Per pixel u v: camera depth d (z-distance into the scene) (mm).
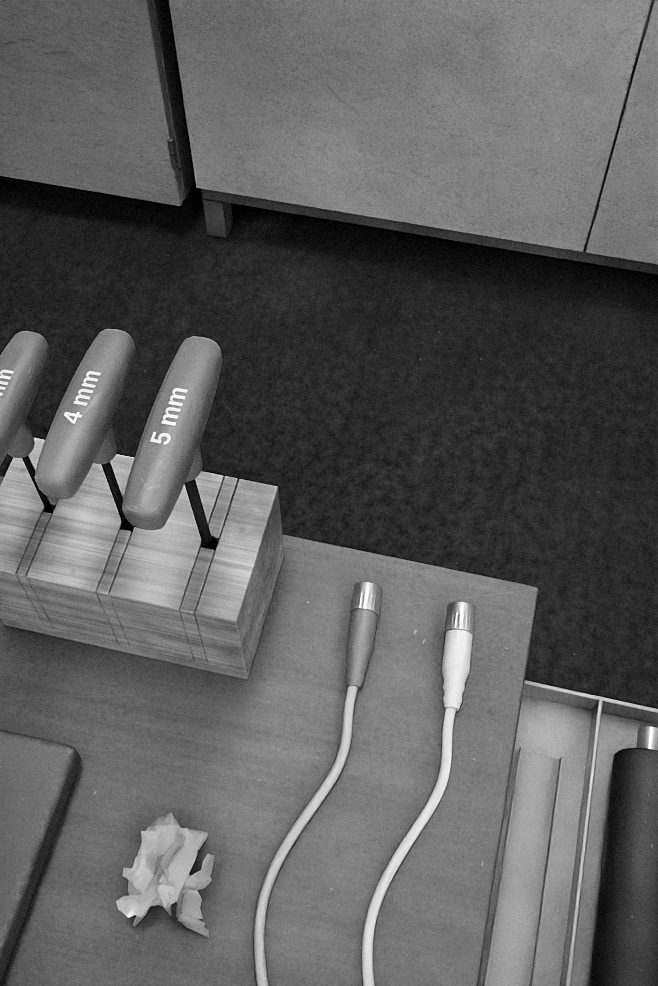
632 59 1484
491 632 573
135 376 1847
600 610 1616
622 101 1543
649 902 608
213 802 528
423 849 516
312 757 539
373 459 1757
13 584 524
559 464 1749
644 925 601
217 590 507
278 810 526
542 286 1943
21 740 523
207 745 543
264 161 1798
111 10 1617
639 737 674
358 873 510
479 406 1809
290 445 1772
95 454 443
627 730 699
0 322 1911
